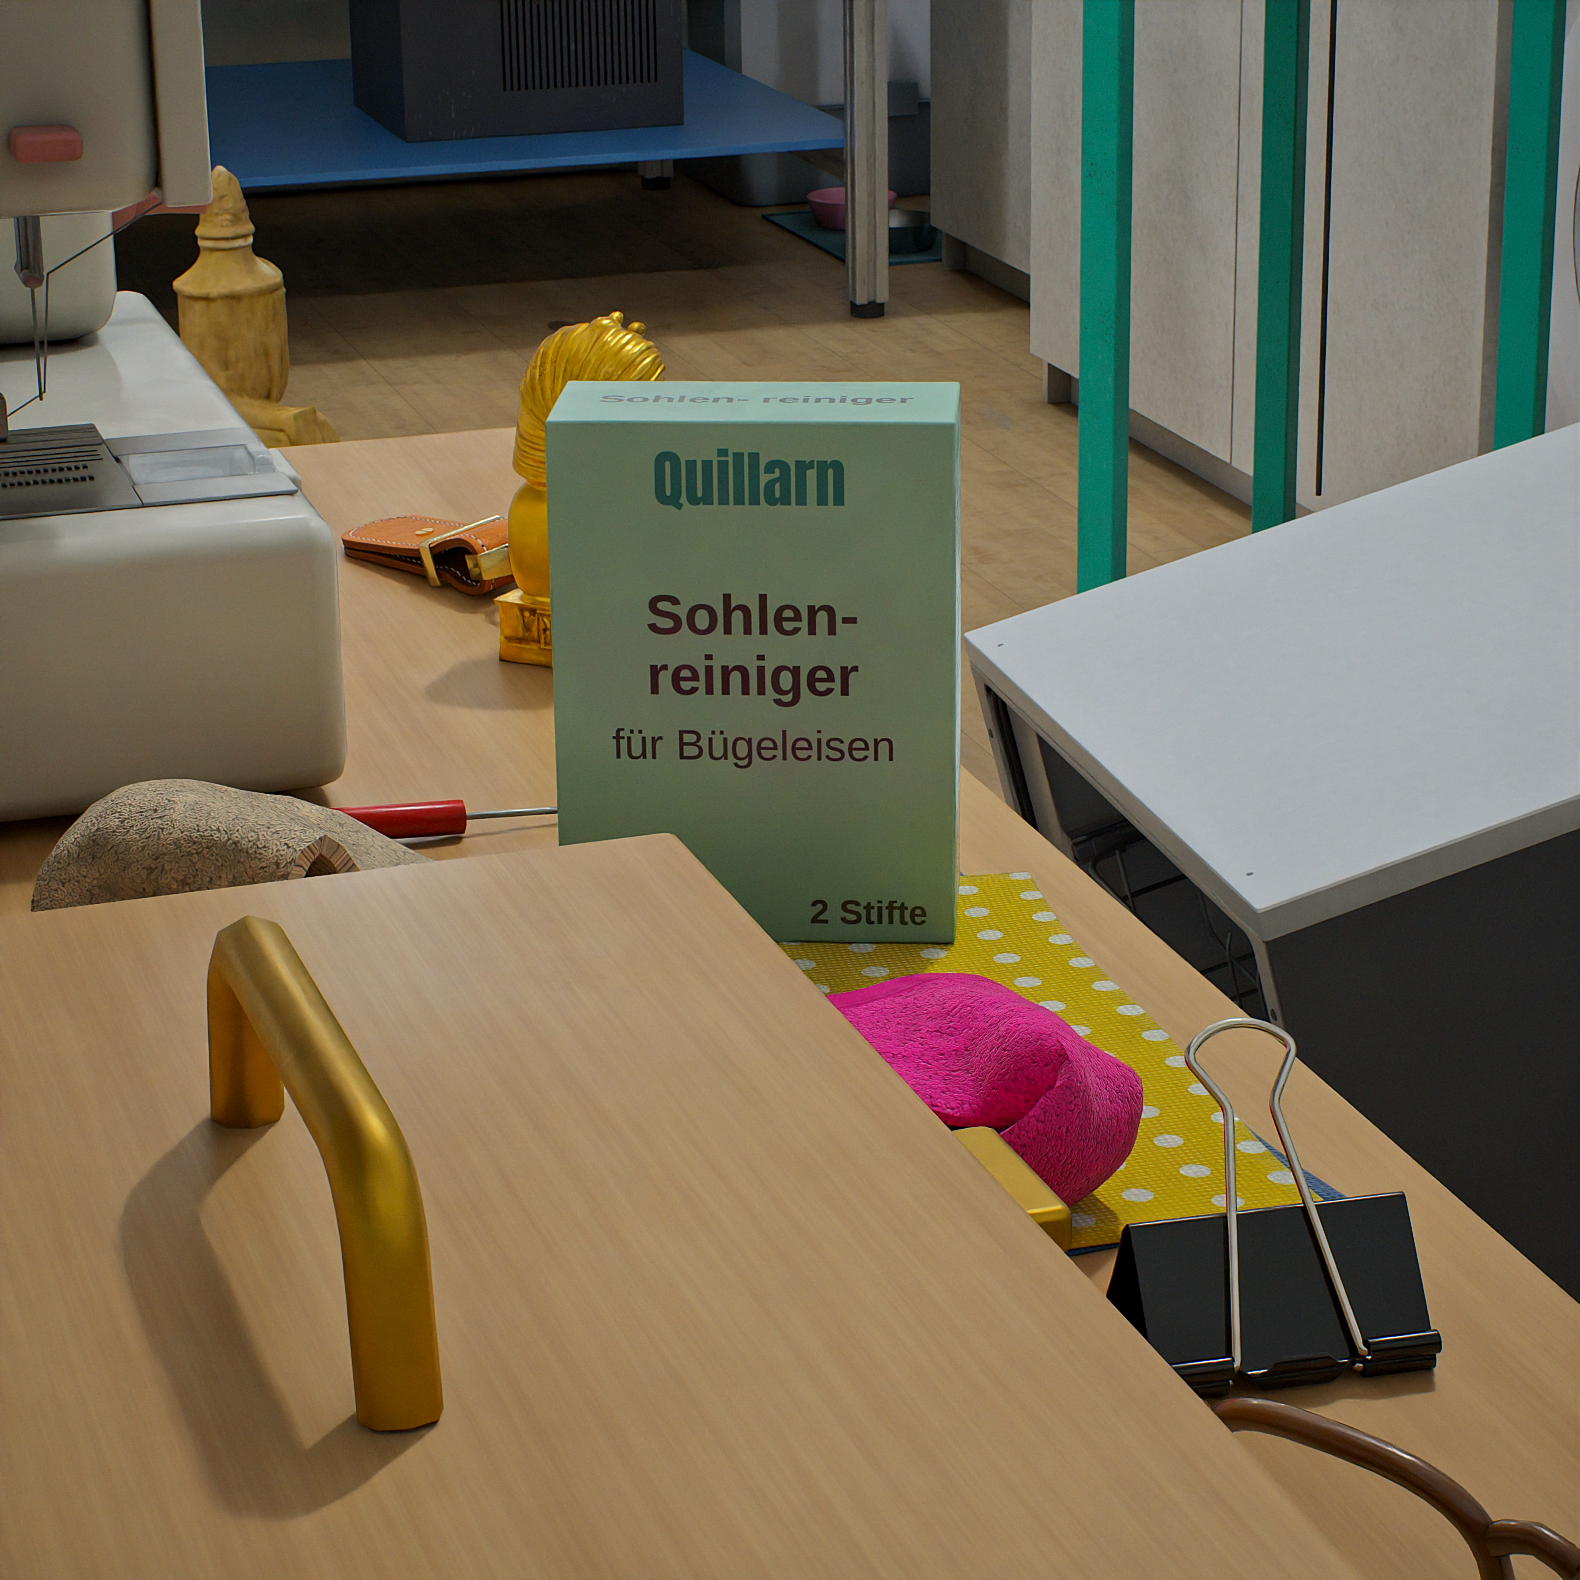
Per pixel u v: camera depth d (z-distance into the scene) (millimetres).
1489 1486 628
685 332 5045
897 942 859
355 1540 406
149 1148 503
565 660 842
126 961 567
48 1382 441
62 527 931
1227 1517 408
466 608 1127
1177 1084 782
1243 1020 675
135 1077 525
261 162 4955
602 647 840
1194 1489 414
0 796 929
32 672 922
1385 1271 667
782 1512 410
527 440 1054
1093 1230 717
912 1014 737
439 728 1018
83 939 576
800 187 5913
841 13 5847
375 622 1114
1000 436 4474
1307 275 3839
